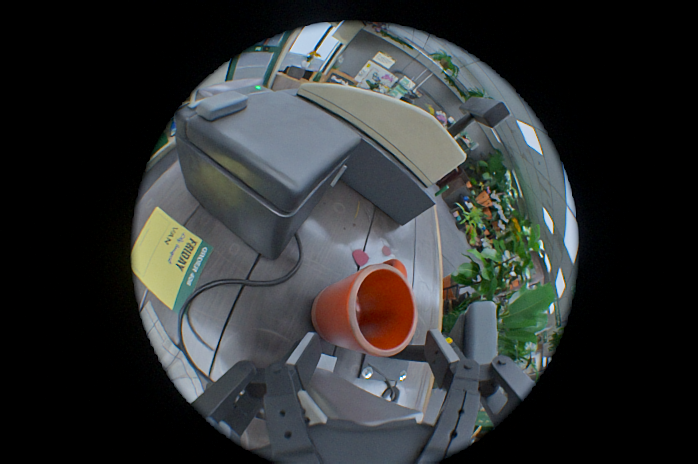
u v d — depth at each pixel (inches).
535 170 57.82
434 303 13.86
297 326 7.01
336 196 11.82
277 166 3.23
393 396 7.79
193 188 4.67
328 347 7.37
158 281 3.21
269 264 7.39
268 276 7.15
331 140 4.90
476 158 133.46
